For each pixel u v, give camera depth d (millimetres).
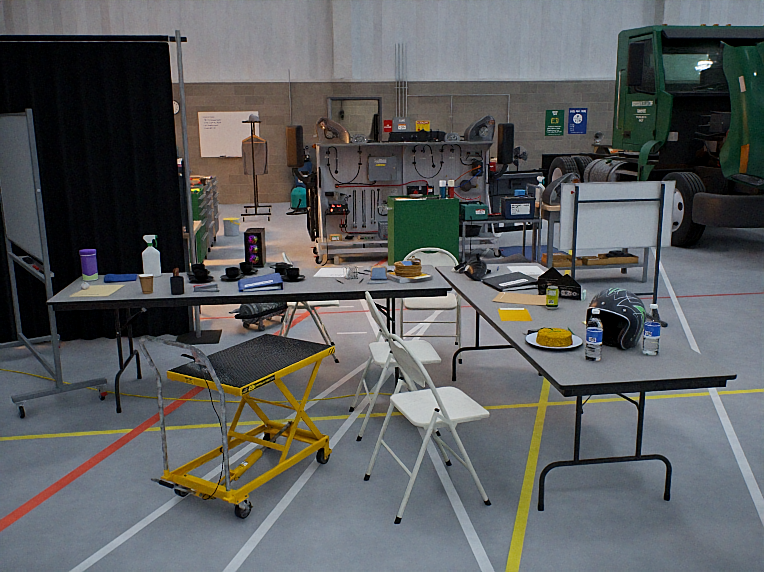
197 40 15169
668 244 6433
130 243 5953
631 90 11963
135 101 5705
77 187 5799
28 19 14635
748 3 16510
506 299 4304
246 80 15335
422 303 5452
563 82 16234
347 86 15635
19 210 4950
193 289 4655
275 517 3400
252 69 15403
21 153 4630
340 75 15287
